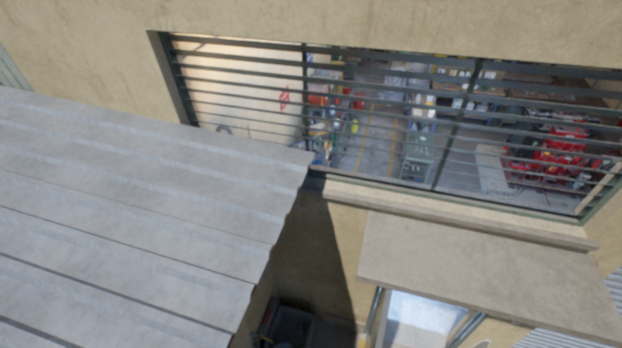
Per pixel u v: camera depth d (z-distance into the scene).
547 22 1.131
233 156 1.846
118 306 1.130
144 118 2.110
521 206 1.897
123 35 1.718
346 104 6.213
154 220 1.437
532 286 1.682
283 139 4.898
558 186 4.920
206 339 1.061
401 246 1.893
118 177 1.648
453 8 1.186
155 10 1.556
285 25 1.418
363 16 1.297
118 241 1.368
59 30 1.827
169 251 1.344
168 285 1.228
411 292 1.708
